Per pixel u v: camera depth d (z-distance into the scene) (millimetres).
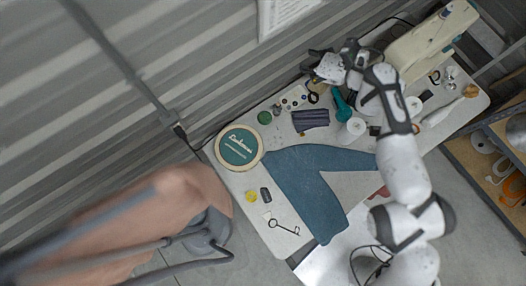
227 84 1014
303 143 1242
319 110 1220
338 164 1202
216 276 1805
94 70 575
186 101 908
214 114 1154
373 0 1133
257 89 1186
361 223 1318
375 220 754
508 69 1698
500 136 1508
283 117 1268
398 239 738
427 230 724
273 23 821
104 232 462
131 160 1031
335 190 1196
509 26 1547
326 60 1029
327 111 1225
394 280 821
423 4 1639
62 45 509
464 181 1956
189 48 710
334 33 1174
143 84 674
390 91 803
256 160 1149
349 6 1088
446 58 1266
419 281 742
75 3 422
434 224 722
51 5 422
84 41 529
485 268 1830
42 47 469
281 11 793
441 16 1052
